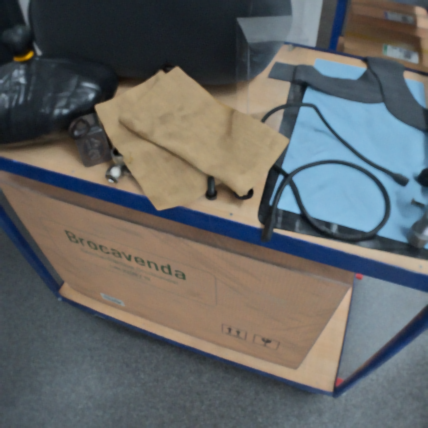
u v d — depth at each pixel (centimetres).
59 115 51.5
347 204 49.3
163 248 66.9
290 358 88.7
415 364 113.7
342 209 48.8
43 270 100.9
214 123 53.2
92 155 53.8
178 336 101.4
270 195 50.7
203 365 117.2
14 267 141.0
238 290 69.0
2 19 82.8
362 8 167.6
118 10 54.5
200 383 113.6
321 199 50.0
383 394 108.5
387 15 163.0
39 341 122.3
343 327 101.3
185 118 52.6
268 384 112.8
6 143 54.6
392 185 51.3
